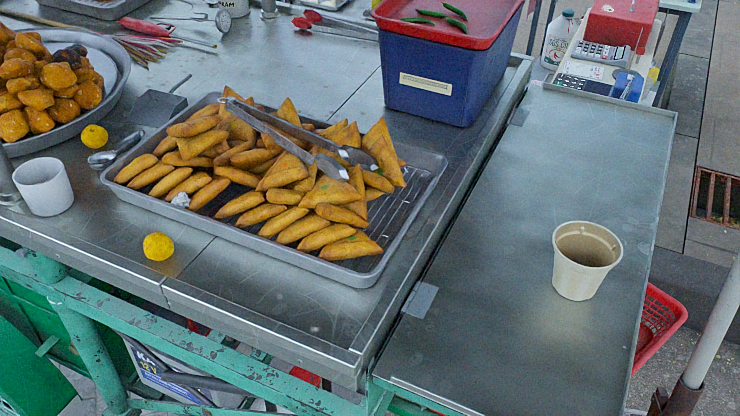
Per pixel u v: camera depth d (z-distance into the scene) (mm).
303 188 866
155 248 837
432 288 873
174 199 894
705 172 2356
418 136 1102
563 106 1244
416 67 1075
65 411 1403
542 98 1266
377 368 773
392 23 1031
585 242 872
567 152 1125
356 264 860
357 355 730
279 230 855
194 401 1296
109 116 1143
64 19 1456
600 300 860
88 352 1214
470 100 1075
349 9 2952
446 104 1100
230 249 884
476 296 864
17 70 990
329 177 863
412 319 832
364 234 851
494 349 797
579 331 819
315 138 938
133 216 935
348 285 834
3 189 938
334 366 736
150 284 821
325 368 755
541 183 1056
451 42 1008
